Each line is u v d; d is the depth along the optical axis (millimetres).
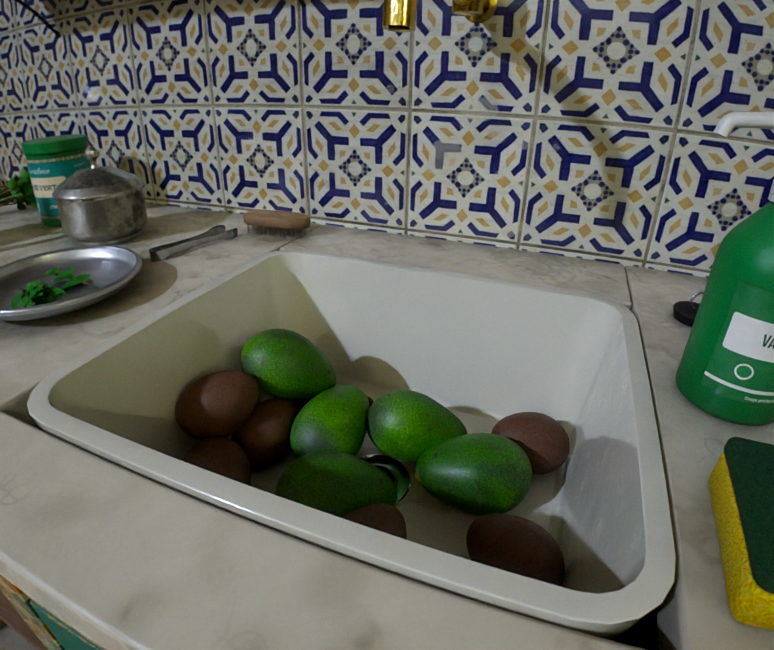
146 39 644
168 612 179
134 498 231
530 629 178
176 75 654
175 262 530
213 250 568
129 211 578
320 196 659
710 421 294
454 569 199
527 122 523
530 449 421
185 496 235
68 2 661
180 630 173
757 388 271
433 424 431
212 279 487
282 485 364
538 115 516
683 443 276
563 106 502
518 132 531
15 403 300
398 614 184
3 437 264
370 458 465
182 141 701
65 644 385
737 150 456
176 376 422
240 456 398
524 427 428
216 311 465
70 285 453
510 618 182
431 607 187
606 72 472
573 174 530
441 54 522
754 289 255
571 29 466
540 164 538
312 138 625
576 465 410
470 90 529
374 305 540
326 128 612
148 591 187
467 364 523
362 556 208
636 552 216
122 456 252
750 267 255
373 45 544
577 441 439
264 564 203
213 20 597
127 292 455
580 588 279
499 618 182
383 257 556
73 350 357
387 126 582
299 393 456
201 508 229
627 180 512
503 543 321
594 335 458
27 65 747
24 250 568
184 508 228
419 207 614
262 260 530
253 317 521
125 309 422
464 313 505
